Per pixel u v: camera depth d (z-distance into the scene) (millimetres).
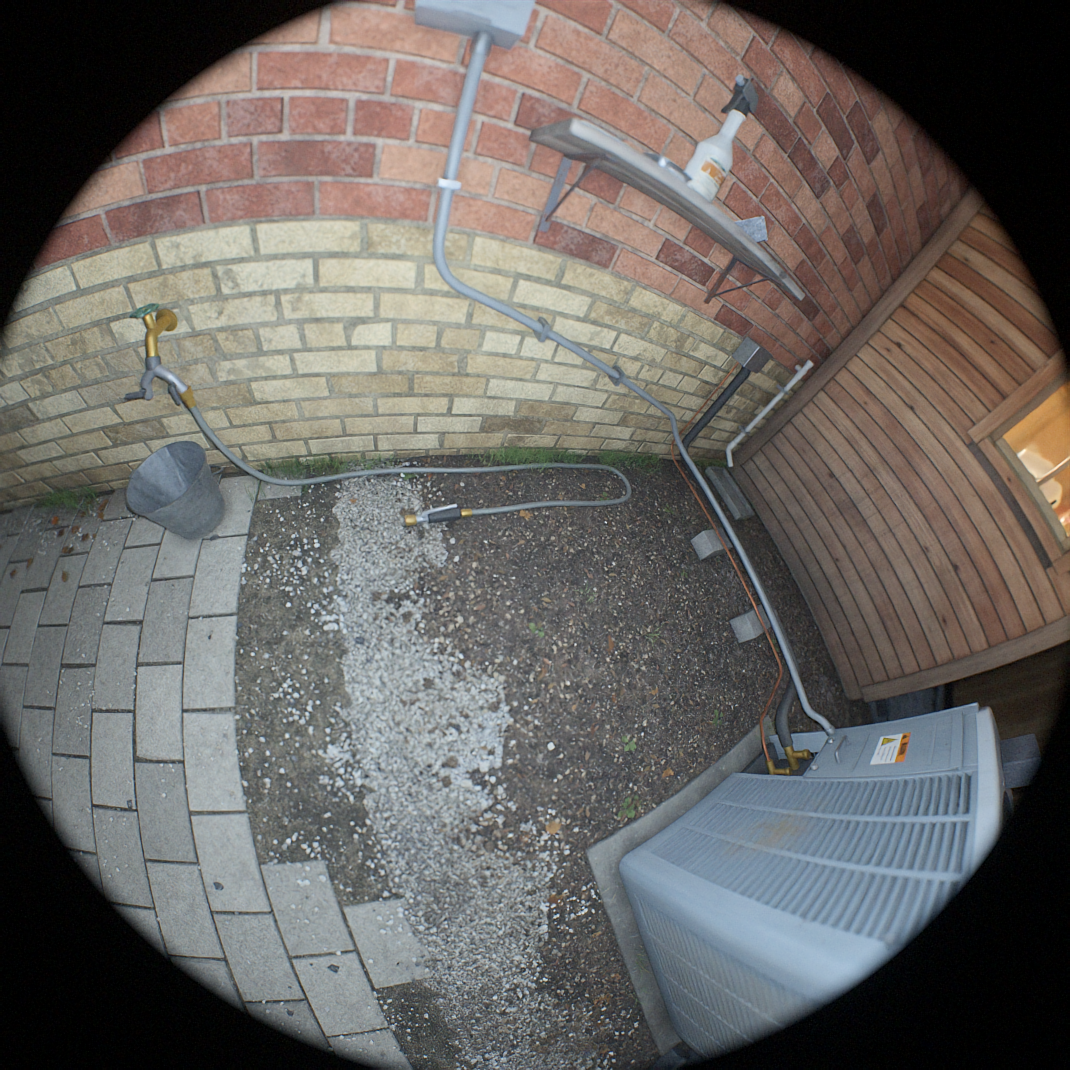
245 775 398
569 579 922
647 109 273
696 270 621
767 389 1163
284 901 274
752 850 351
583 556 985
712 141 274
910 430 743
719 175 325
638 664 836
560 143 289
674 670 857
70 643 302
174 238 229
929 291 495
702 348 884
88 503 467
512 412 961
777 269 445
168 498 559
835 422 1063
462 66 186
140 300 269
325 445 822
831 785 395
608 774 636
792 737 696
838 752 473
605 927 396
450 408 878
